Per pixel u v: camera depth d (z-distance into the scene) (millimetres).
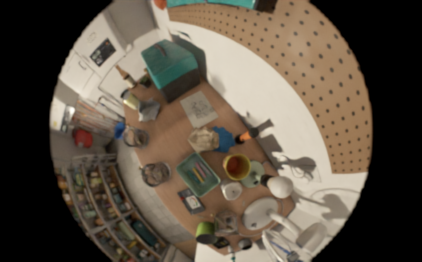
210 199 341
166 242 796
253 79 223
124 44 358
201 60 380
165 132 410
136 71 811
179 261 474
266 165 376
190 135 392
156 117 428
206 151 368
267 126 291
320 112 89
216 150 377
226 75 315
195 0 68
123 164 1144
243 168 299
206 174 366
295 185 269
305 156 181
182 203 333
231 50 208
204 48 293
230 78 308
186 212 322
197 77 415
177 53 305
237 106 393
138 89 478
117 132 1086
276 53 105
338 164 62
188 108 438
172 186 352
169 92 380
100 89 538
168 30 375
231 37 152
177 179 361
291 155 240
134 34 401
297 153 210
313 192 165
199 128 415
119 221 494
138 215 830
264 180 233
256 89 239
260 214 281
